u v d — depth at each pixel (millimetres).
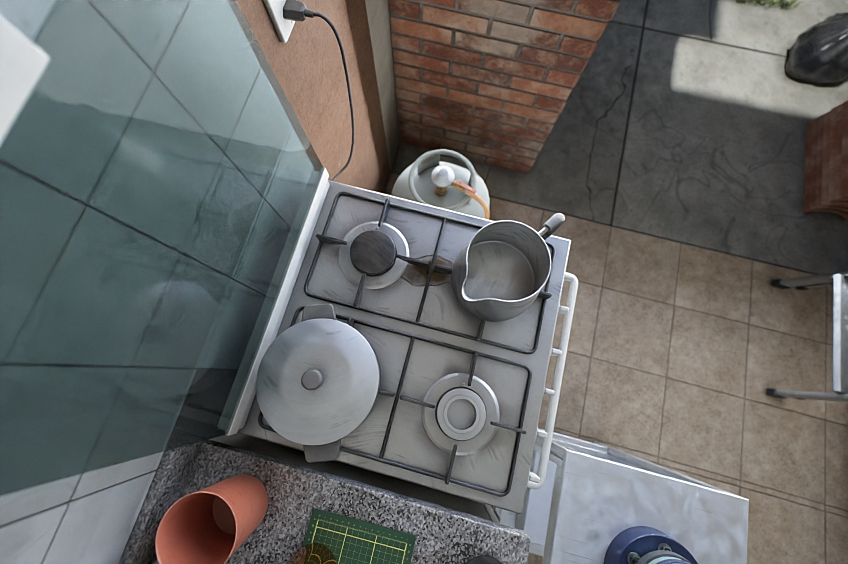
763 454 1517
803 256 1712
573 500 843
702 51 1967
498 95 1378
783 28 2002
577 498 844
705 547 825
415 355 757
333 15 825
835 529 1458
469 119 1540
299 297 783
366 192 840
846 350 1377
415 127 1683
